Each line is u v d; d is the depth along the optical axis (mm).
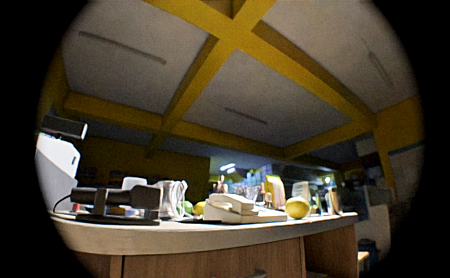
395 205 2245
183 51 2382
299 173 8405
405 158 3079
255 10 1496
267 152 5568
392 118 3458
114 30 1998
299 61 2136
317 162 7083
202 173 6812
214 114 3983
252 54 1972
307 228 471
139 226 288
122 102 3504
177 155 6494
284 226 426
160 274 260
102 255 503
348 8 1719
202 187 6616
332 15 1833
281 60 2046
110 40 2129
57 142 335
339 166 8160
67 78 2715
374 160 4752
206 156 7063
